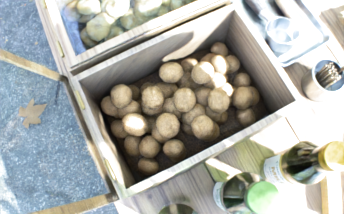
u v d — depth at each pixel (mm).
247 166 441
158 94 392
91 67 398
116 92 394
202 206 426
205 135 374
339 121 454
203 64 401
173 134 381
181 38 407
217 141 424
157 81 457
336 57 490
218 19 405
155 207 428
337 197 393
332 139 445
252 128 344
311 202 417
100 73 387
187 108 390
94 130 352
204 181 437
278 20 484
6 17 1587
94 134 350
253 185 242
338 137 446
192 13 396
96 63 395
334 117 457
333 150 246
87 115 358
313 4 527
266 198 238
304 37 500
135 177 436
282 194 424
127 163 442
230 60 441
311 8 524
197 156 337
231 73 456
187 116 399
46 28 535
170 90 422
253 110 436
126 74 428
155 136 397
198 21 391
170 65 402
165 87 421
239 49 451
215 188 385
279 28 501
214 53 456
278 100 402
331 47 496
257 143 451
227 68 428
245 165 441
